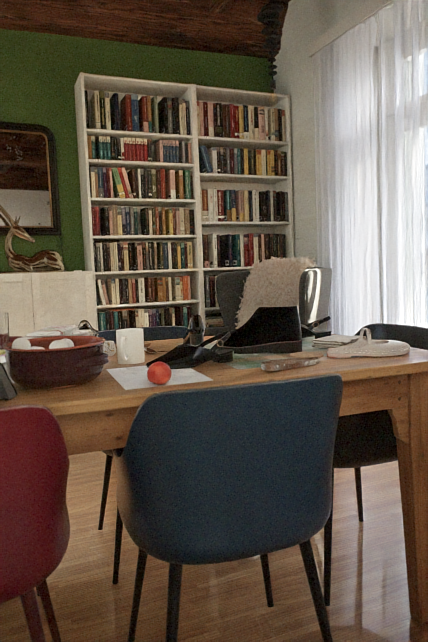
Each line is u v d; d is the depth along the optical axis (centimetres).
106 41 388.8
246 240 415.2
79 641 151.1
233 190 408.1
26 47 368.3
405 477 151.4
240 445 106.3
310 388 108.9
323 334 189.8
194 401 101.8
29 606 106.8
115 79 366.9
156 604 166.7
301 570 182.4
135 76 398.6
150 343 186.0
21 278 348.5
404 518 153.9
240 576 180.2
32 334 150.9
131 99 374.3
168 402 101.9
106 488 213.6
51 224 379.6
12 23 357.0
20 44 366.7
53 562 106.4
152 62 402.9
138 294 384.7
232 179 417.5
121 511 123.8
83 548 202.9
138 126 377.0
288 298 357.4
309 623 154.9
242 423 105.2
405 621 154.2
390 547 195.0
